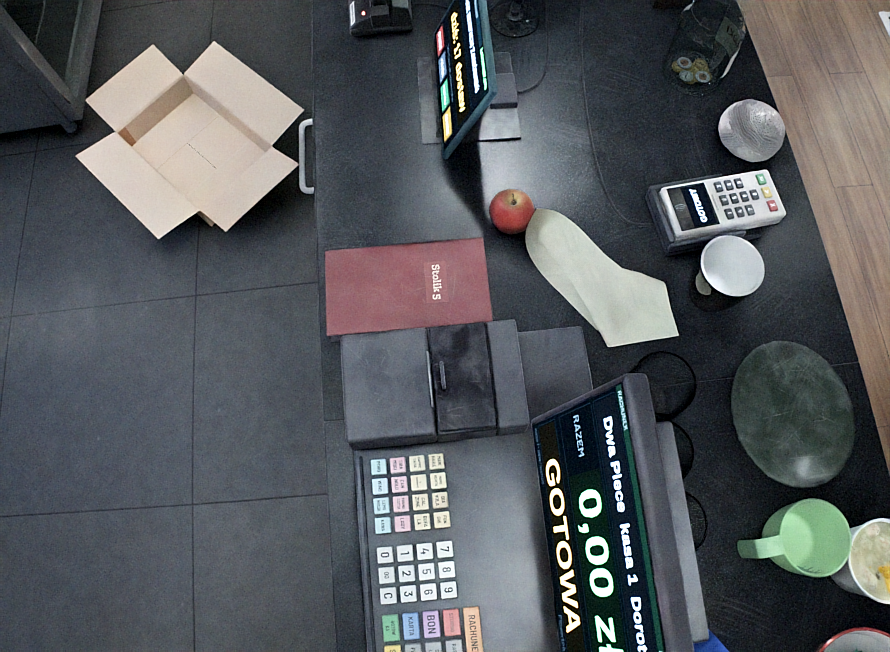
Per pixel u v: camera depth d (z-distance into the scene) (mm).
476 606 747
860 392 868
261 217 2028
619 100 1038
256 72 2220
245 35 2279
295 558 1692
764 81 1046
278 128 2000
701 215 913
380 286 920
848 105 2112
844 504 820
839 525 749
